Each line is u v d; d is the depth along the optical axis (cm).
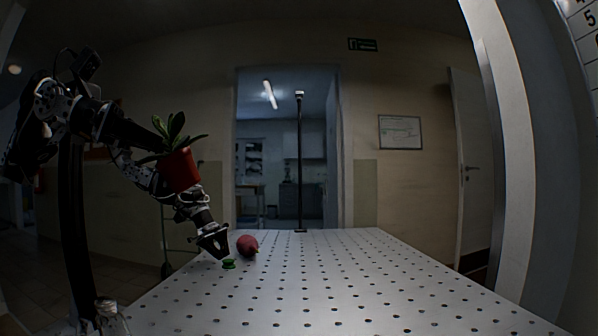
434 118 210.0
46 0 86.9
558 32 32.2
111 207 213.0
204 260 67.0
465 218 184.3
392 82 212.1
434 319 31.4
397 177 208.6
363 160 209.8
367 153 210.0
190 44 217.9
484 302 31.8
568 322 26.3
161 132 29.1
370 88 212.2
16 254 132.5
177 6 174.9
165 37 219.2
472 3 45.5
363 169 209.5
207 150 212.9
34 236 214.3
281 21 216.7
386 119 210.3
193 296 42.9
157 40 219.4
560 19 29.1
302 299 44.8
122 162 59.9
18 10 51.4
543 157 34.5
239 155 661.8
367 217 207.9
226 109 212.6
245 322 35.4
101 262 203.6
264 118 635.9
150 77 217.5
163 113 215.4
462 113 188.2
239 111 560.9
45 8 95.1
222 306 40.3
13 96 211.3
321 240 95.8
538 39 35.6
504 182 45.2
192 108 214.8
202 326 32.3
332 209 272.3
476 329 25.0
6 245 137.9
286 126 651.1
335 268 62.8
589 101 27.4
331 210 282.1
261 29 216.7
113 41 201.1
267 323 35.3
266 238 99.7
